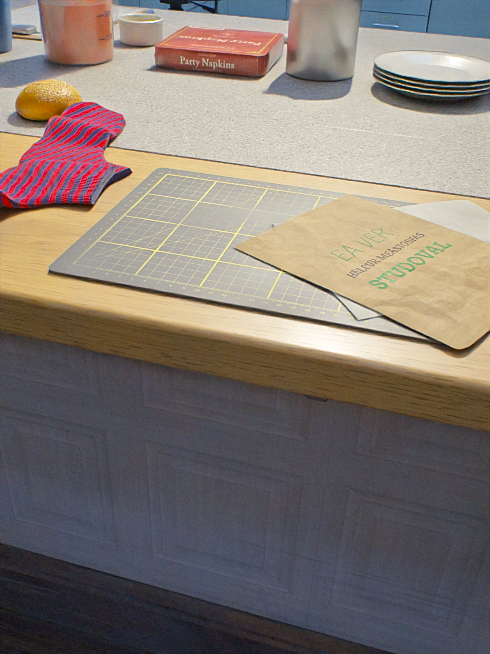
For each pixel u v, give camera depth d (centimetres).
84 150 70.8
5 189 62.1
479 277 52.2
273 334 45.9
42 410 100.0
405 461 86.1
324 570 101.2
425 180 69.2
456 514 88.3
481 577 93.0
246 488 96.7
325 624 107.8
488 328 46.8
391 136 80.0
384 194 65.9
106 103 87.0
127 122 81.1
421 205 63.0
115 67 101.8
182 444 95.6
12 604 127.4
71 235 56.8
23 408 101.0
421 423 82.3
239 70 99.3
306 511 95.7
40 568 119.4
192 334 46.4
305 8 94.3
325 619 107.1
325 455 89.3
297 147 75.9
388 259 54.0
